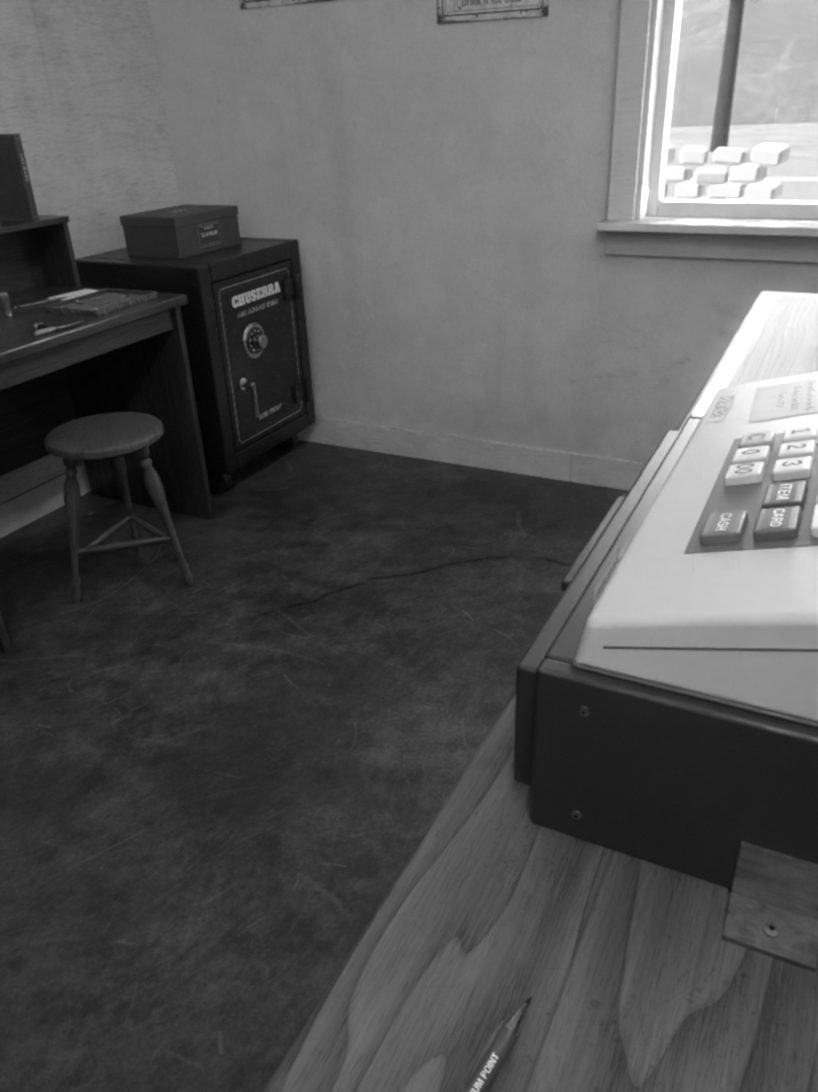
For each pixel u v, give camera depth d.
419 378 3.211
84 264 2.872
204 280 2.705
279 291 3.071
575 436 3.026
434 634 2.264
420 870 0.441
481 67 2.631
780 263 2.493
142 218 2.824
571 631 0.444
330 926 1.480
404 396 3.276
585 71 2.505
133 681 2.133
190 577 2.527
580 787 0.437
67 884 1.583
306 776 1.810
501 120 2.672
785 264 2.488
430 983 0.385
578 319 2.837
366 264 3.104
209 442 2.970
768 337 1.315
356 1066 0.353
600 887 0.427
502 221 2.810
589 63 2.491
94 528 2.917
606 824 0.440
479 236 2.867
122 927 1.496
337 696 2.047
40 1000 1.379
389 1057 0.356
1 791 1.807
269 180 3.134
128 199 3.124
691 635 0.379
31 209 2.566
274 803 1.744
